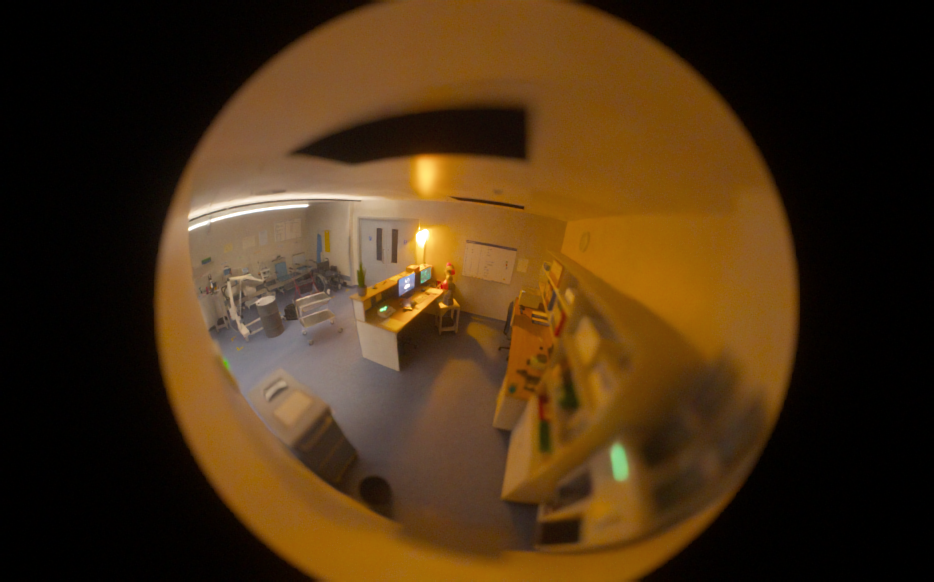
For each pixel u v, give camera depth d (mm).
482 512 1146
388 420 1947
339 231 4530
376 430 1782
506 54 154
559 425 968
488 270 4170
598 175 696
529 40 104
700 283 516
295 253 4641
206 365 134
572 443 678
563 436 859
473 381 2808
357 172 1192
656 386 484
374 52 115
